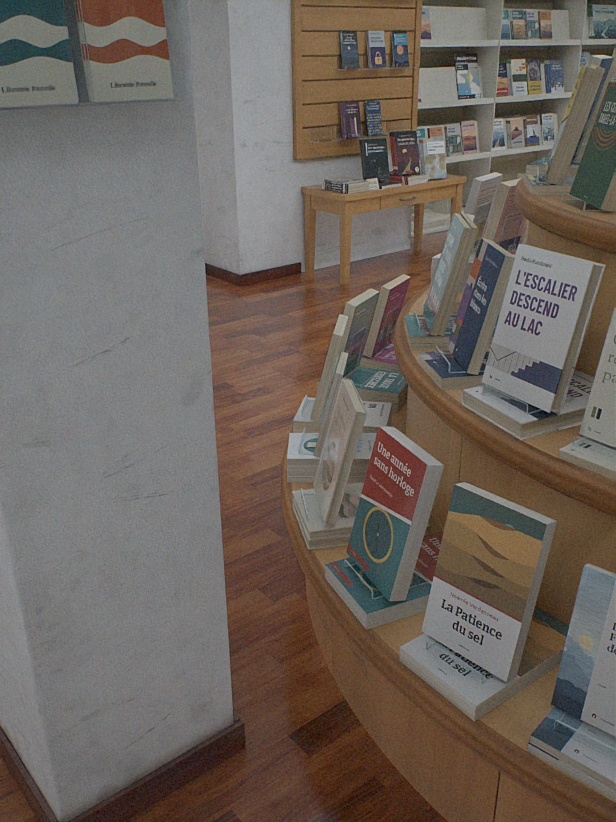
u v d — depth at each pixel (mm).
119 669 1207
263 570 1922
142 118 960
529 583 1097
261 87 3905
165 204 1014
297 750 1431
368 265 4557
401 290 2249
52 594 1090
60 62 853
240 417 2713
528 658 1189
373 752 1425
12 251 912
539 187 1556
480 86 5295
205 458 1184
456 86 5160
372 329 2230
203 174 4189
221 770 1393
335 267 4523
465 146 5352
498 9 5069
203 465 1186
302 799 1338
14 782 1374
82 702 1182
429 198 4389
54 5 836
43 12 831
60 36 847
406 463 1268
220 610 1304
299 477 1724
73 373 1007
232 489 2273
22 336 950
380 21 4208
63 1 863
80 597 1121
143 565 1174
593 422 1210
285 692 1559
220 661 1341
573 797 1008
